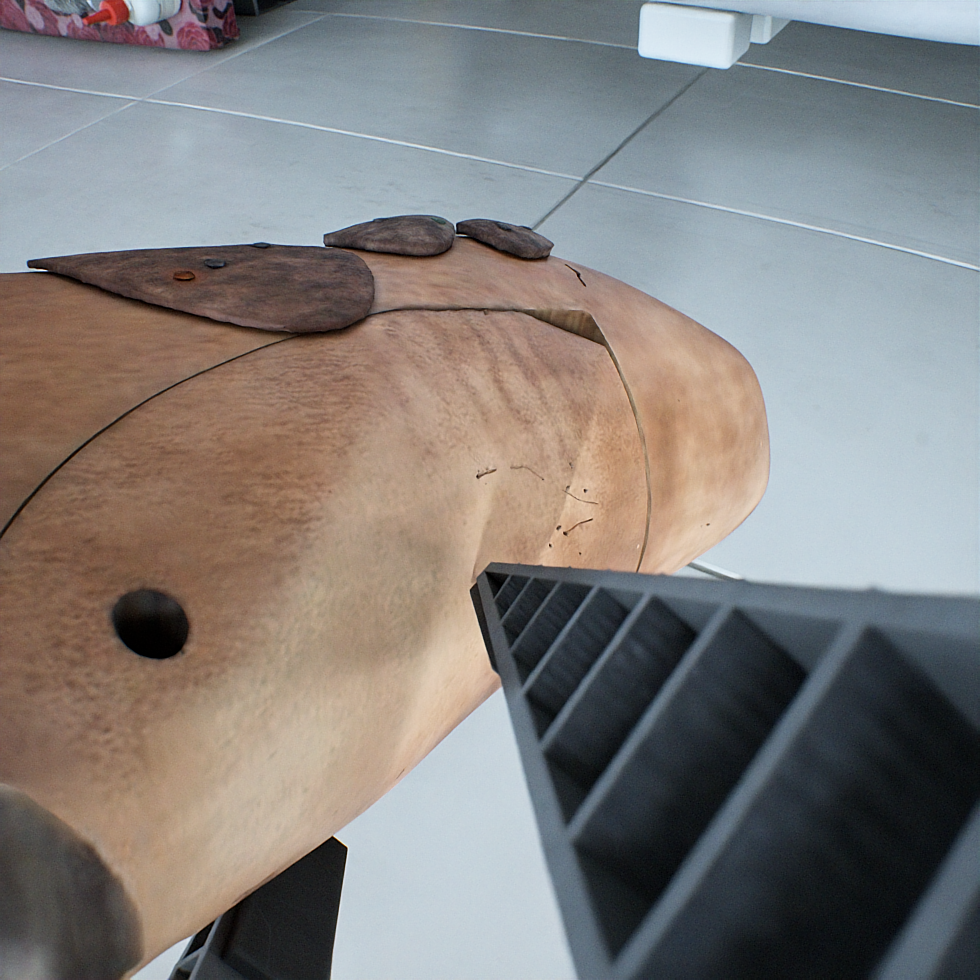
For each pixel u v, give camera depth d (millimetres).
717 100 632
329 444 91
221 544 77
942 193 509
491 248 149
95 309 100
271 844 75
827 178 527
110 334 95
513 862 229
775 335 404
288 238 500
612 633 58
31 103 732
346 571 86
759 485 199
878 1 337
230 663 71
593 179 539
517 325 134
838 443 346
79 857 55
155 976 210
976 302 418
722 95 640
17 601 63
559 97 649
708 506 176
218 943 75
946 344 393
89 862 56
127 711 63
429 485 102
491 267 141
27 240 523
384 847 234
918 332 401
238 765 70
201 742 66
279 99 680
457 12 848
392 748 93
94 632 65
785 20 454
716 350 184
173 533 76
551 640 66
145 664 66
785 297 427
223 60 777
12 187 590
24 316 95
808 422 356
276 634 75
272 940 78
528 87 669
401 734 94
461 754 253
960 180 523
